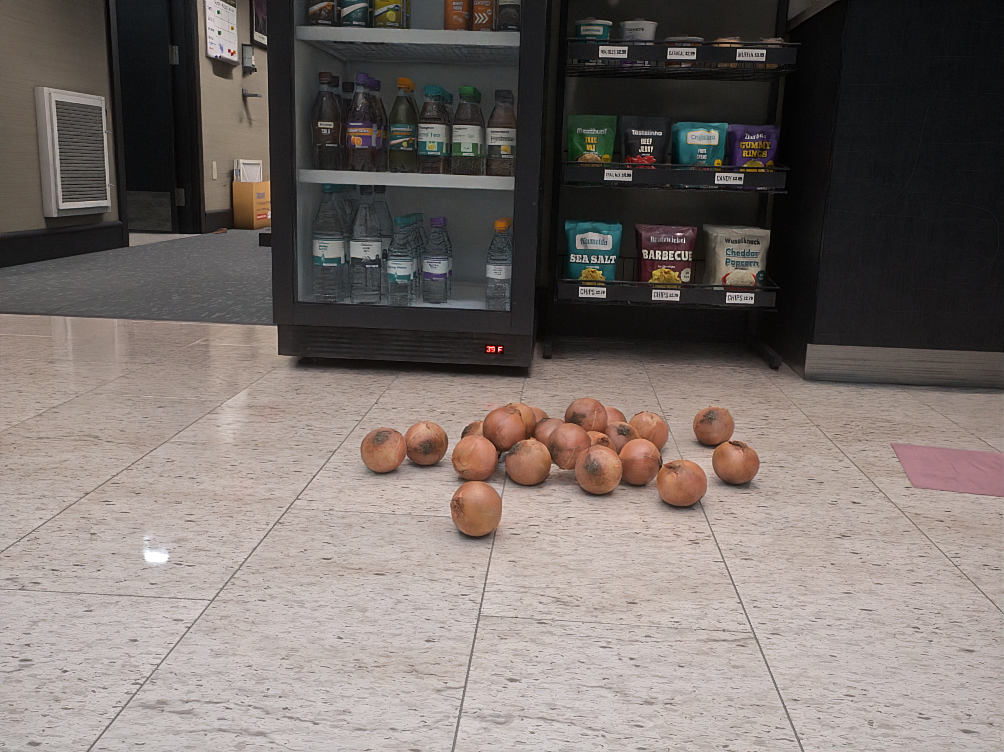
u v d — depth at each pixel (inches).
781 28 105.06
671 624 42.22
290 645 39.30
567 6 106.04
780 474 64.22
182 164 248.72
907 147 86.72
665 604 44.17
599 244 98.55
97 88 195.39
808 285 93.17
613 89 109.83
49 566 46.18
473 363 90.84
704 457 67.48
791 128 103.49
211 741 32.70
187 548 48.74
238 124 279.10
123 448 65.09
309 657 38.39
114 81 200.98
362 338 91.01
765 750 33.27
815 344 91.75
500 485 59.99
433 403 80.31
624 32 96.18
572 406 64.37
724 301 97.67
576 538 51.73
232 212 274.89
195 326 113.49
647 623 42.23
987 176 86.79
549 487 59.94
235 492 57.15
